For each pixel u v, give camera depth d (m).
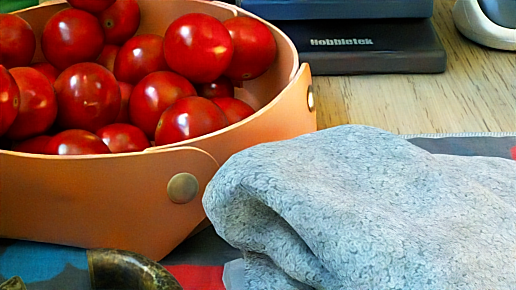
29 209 0.401
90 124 0.441
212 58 0.450
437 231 0.329
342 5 0.576
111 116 0.445
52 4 0.523
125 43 0.487
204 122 0.419
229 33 0.459
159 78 0.448
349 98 0.533
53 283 0.392
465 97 0.534
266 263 0.348
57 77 0.490
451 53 0.584
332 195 0.331
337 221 0.319
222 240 0.418
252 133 0.414
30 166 0.386
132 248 0.402
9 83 0.395
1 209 0.404
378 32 0.575
